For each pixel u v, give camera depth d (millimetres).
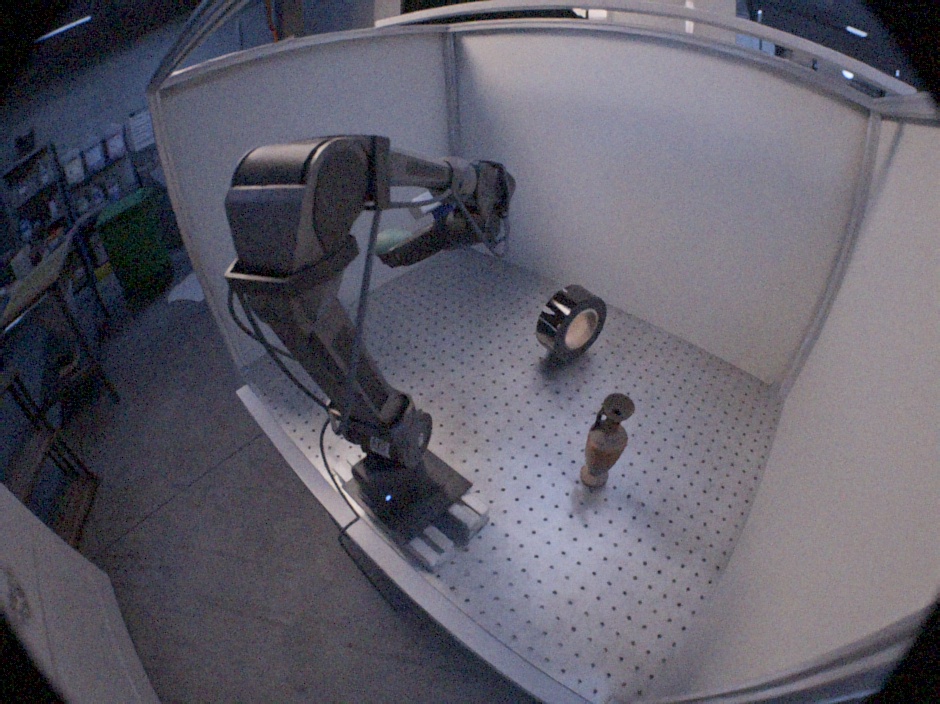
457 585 468
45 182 2090
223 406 1709
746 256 607
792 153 443
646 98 580
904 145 194
